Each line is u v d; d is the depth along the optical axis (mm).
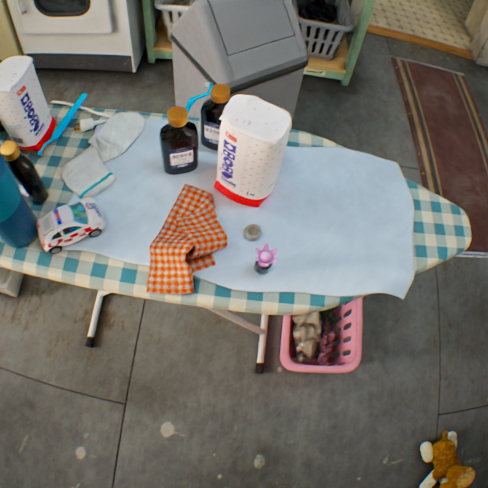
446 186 1797
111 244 645
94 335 1361
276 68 1266
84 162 723
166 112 2003
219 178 692
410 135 1984
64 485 1008
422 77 2273
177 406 1236
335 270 630
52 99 2049
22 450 1068
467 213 1709
